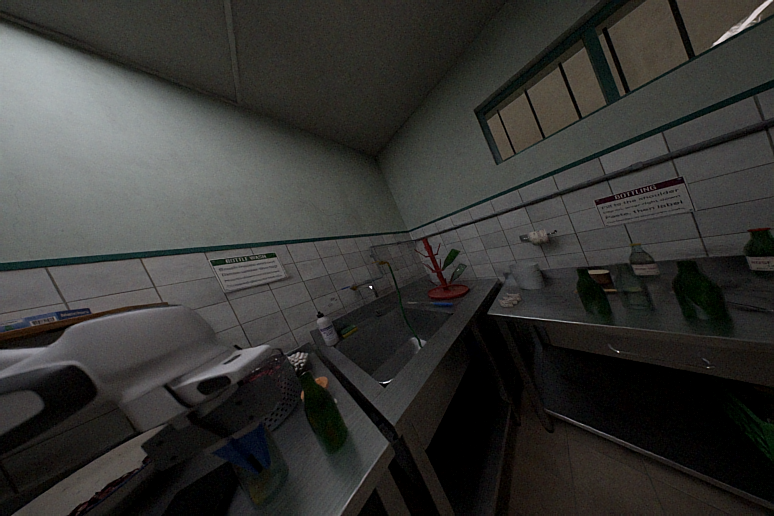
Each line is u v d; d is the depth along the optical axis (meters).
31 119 0.472
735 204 0.546
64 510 0.315
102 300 0.466
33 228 0.432
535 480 0.603
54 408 0.135
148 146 0.610
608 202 0.719
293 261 0.831
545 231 0.901
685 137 0.564
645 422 0.582
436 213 1.334
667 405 0.612
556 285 0.824
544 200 0.862
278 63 0.745
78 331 0.158
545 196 0.831
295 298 0.792
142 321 0.177
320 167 1.113
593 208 0.757
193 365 0.184
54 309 0.420
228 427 0.187
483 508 0.487
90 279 0.462
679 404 0.607
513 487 0.600
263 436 0.207
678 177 0.594
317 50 0.734
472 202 1.116
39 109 0.484
